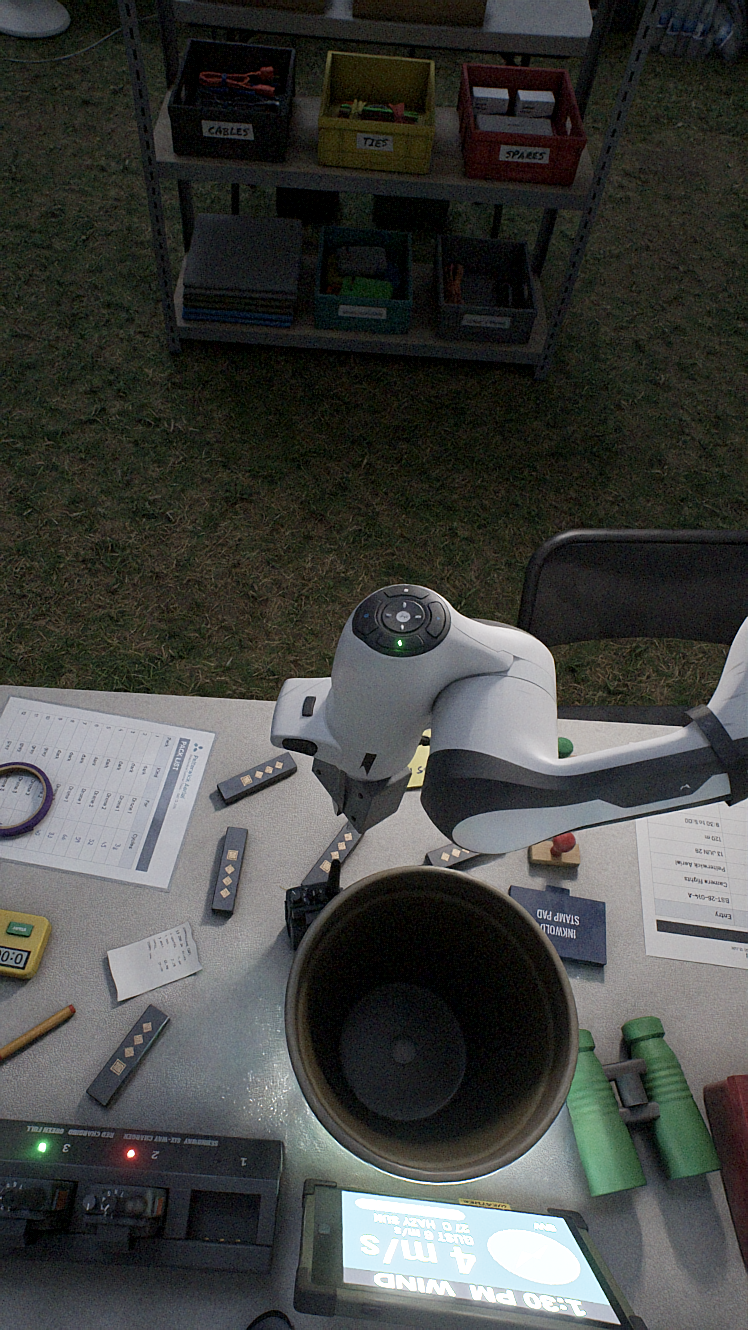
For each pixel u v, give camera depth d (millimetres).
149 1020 849
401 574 2184
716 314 2924
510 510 2335
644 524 2334
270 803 1002
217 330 2553
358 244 2725
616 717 1442
